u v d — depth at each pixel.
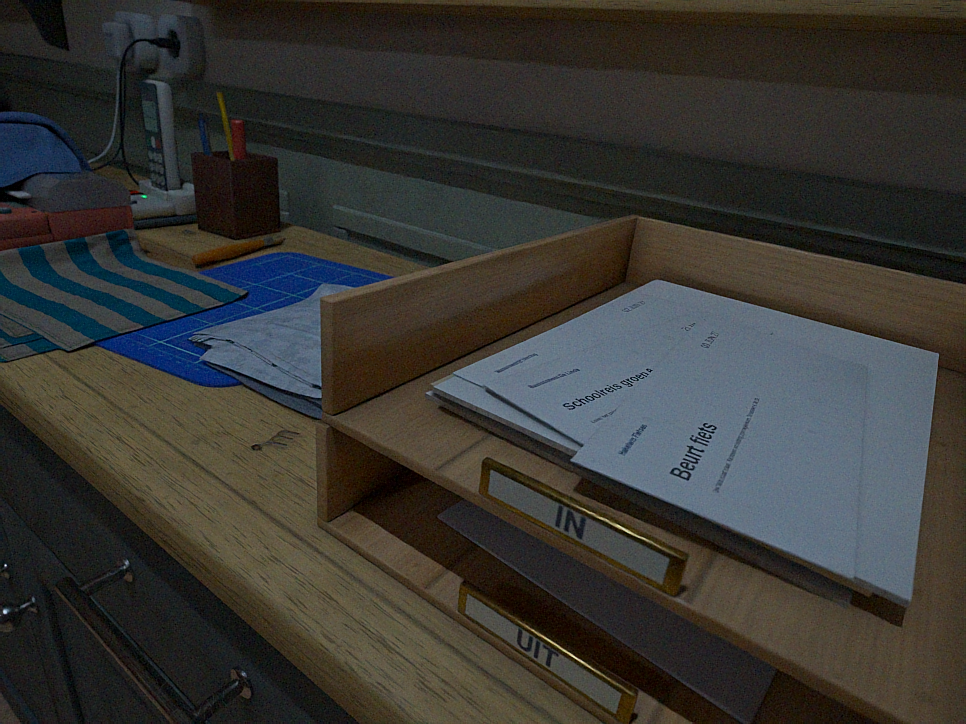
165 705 0.318
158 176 0.825
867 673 0.179
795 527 0.214
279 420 0.400
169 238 0.758
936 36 0.440
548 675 0.240
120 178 1.064
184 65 0.936
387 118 0.744
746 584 0.207
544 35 0.614
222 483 0.336
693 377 0.319
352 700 0.246
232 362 0.445
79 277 0.592
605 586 0.282
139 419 0.386
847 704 0.174
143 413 0.393
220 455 0.360
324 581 0.280
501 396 0.281
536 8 0.527
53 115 1.313
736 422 0.279
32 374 0.424
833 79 0.483
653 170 0.571
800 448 0.265
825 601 0.204
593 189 0.616
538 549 0.301
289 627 0.261
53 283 0.571
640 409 0.280
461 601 0.259
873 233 0.483
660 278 0.509
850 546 0.208
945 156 0.456
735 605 0.198
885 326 0.424
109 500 0.356
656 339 0.365
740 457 0.252
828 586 0.206
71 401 0.398
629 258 0.520
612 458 0.241
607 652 0.252
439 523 0.314
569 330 0.371
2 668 0.910
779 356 0.359
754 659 0.253
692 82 0.545
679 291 0.473
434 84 0.709
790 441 0.269
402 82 0.736
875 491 0.244
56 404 0.393
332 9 0.739
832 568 0.197
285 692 0.309
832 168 0.500
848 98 0.481
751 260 0.463
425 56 0.705
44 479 0.463
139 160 1.140
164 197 0.815
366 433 0.271
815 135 0.501
